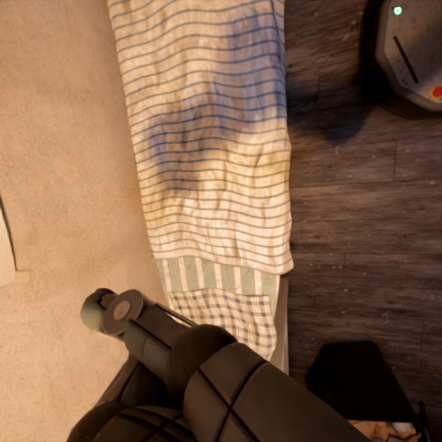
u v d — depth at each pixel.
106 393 0.077
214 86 0.469
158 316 0.090
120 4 0.482
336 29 1.054
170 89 0.498
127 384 0.077
